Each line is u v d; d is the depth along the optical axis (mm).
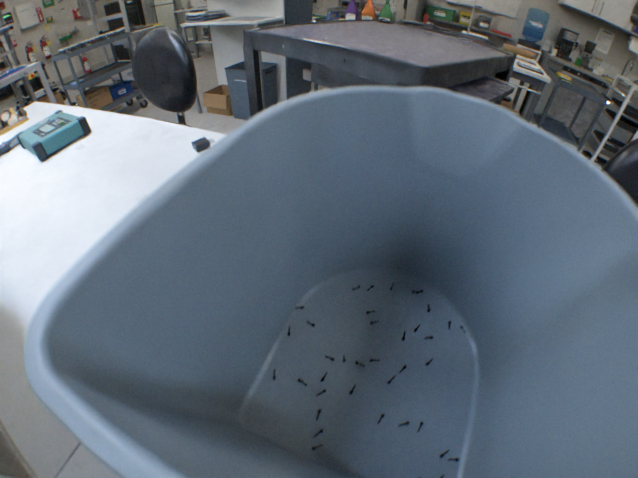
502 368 279
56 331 88
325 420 295
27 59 3546
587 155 1990
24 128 872
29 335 80
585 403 145
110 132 761
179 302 164
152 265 137
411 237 380
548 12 2417
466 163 288
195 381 201
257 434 280
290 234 298
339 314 384
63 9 3629
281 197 255
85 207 523
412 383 324
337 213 339
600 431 122
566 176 210
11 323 337
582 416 143
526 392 219
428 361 342
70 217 502
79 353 97
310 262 365
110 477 234
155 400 143
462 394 314
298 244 322
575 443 137
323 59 567
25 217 502
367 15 1809
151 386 147
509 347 281
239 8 2129
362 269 432
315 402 308
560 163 212
